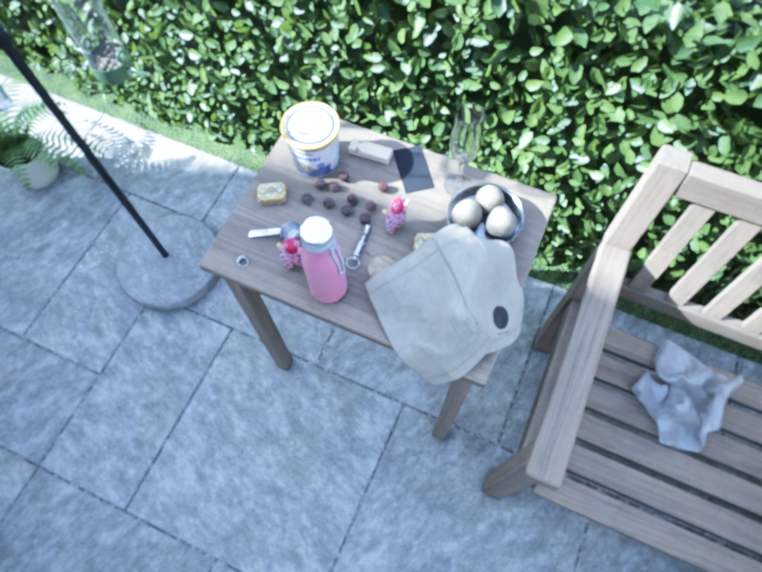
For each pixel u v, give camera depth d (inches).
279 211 46.06
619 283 46.64
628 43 47.85
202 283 72.68
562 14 48.10
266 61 67.60
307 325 72.46
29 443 66.51
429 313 40.04
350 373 69.85
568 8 45.58
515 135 59.45
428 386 69.14
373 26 53.18
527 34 51.17
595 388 52.06
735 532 47.01
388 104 67.09
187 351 71.07
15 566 61.17
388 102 63.82
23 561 61.36
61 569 61.03
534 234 45.09
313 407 68.12
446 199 46.47
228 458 65.71
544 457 40.95
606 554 61.43
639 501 48.15
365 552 61.59
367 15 53.01
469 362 39.95
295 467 65.28
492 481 58.08
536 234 45.09
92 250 77.08
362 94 63.79
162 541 62.12
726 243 43.39
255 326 57.04
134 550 61.77
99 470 65.21
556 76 53.74
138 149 84.05
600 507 47.85
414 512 63.25
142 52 72.94
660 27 43.46
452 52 53.76
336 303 42.70
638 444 49.98
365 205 45.60
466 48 52.64
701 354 70.68
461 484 64.45
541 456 40.98
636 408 51.28
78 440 66.62
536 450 41.20
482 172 47.56
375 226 45.45
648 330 72.01
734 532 47.01
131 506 63.60
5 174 82.27
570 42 48.19
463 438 66.56
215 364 70.36
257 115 75.22
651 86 47.53
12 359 70.75
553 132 55.91
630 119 52.21
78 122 86.18
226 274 43.75
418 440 66.48
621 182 62.06
